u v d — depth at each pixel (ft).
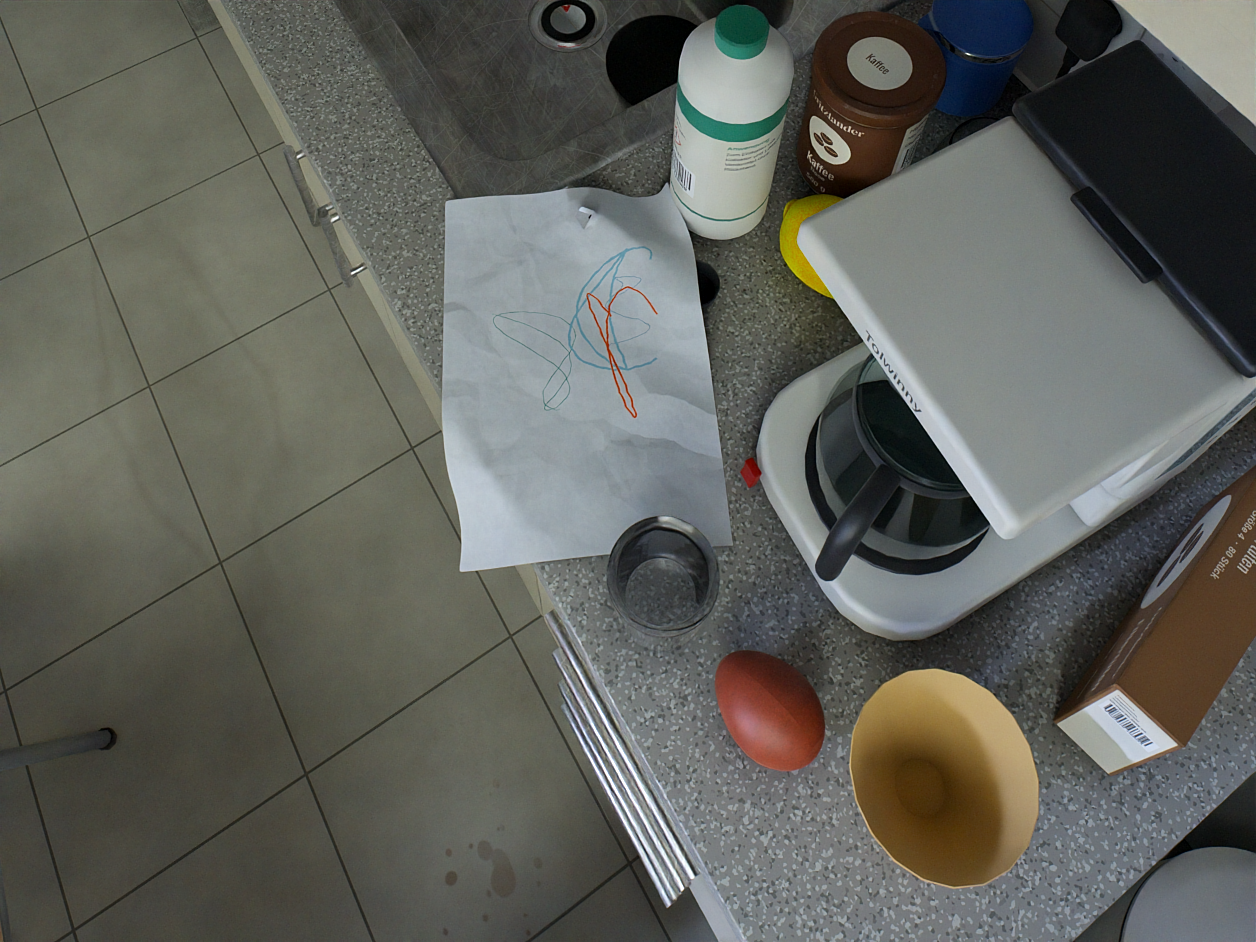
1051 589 2.841
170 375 6.230
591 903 4.882
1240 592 2.442
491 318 3.254
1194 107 2.362
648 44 4.482
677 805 2.580
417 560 5.681
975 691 2.510
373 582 5.622
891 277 2.199
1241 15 1.437
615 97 4.365
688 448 3.039
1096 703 2.454
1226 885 3.912
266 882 4.926
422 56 4.477
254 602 5.570
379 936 4.818
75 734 5.247
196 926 4.838
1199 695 2.330
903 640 2.775
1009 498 1.960
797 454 2.904
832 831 2.551
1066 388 2.072
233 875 4.940
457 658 5.428
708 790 2.596
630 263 3.295
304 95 3.699
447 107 3.663
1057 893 2.485
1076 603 2.822
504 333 3.228
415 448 6.001
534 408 3.102
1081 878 2.501
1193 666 2.361
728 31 2.841
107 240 6.701
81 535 5.750
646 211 3.443
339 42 3.822
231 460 5.965
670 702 2.698
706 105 2.912
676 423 3.078
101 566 5.665
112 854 4.984
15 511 5.817
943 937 2.441
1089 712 2.504
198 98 7.280
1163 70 2.416
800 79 3.735
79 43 7.531
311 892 4.905
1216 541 2.502
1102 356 2.107
